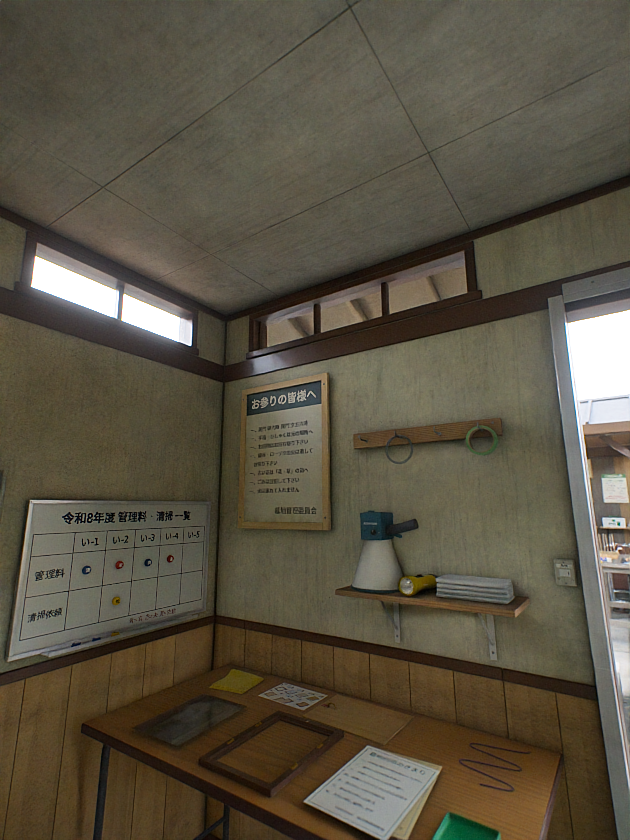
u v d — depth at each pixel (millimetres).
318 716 1455
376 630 1622
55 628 1497
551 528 1362
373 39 991
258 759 1222
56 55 1028
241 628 1970
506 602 1247
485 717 1380
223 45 1002
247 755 1242
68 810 1488
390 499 1673
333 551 1775
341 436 1842
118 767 1634
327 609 1748
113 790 1612
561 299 1394
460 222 1611
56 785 1466
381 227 1634
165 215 1564
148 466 1875
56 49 1015
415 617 1550
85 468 1655
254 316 2239
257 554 1991
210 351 2249
